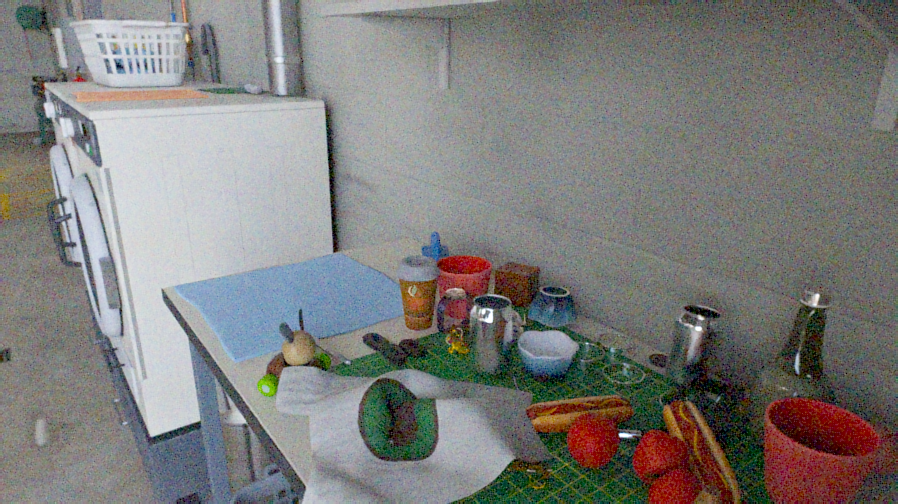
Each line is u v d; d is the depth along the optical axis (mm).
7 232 4455
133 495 1857
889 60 658
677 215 926
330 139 1872
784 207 793
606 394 856
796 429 681
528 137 1159
